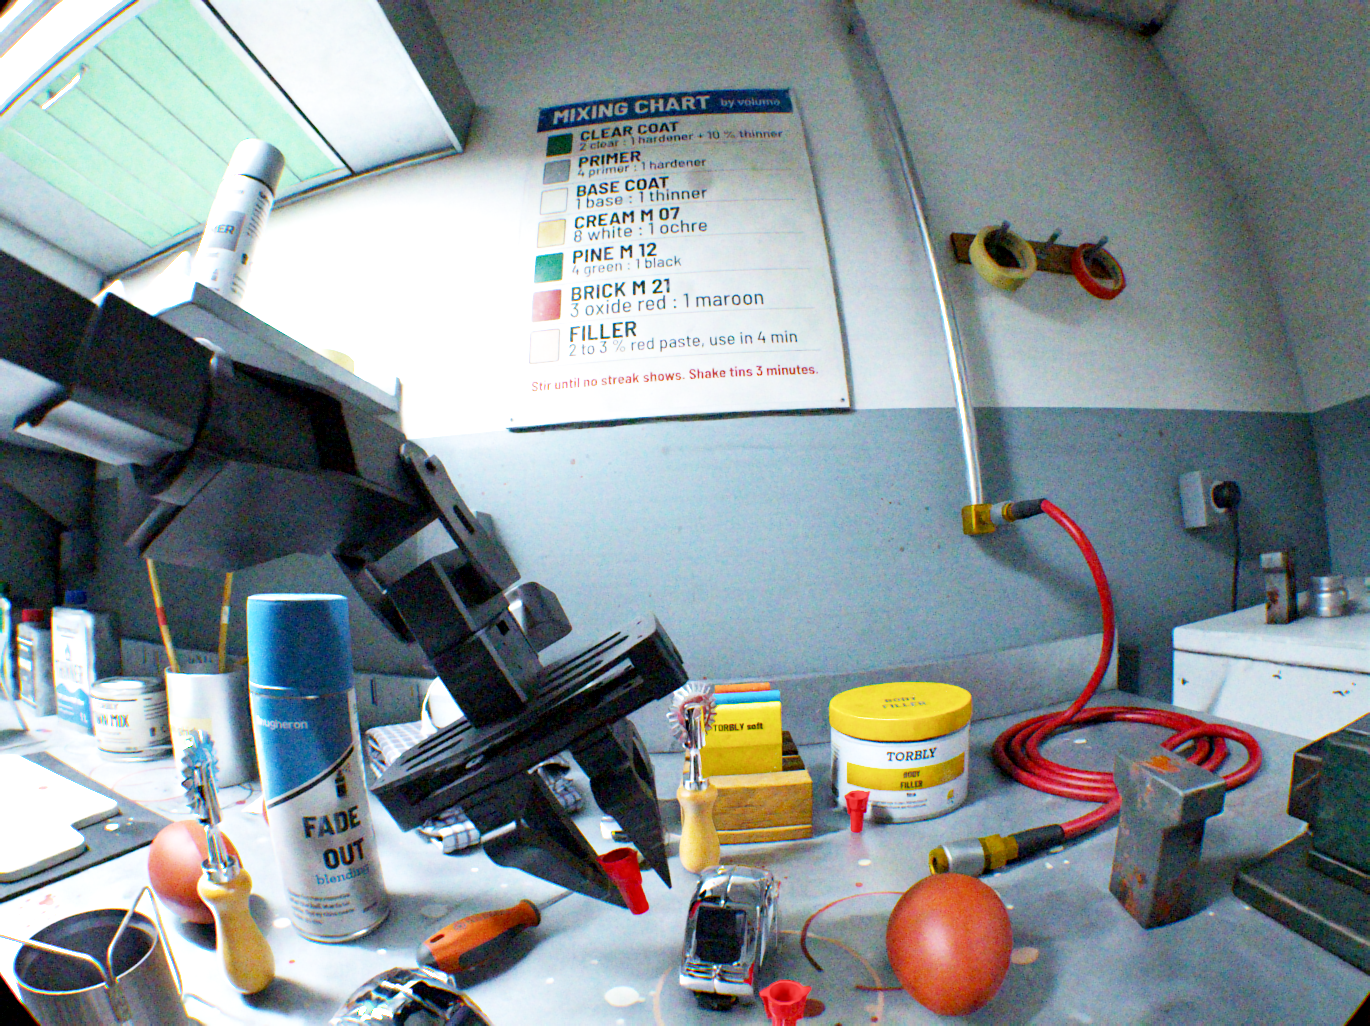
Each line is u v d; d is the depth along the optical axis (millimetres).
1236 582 523
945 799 350
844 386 646
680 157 706
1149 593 596
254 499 125
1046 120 716
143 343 78
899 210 690
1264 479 607
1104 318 656
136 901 112
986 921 158
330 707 230
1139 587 598
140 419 78
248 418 119
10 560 537
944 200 691
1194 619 585
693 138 711
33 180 430
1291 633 340
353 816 226
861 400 651
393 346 690
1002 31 756
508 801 191
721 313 666
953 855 258
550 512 647
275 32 418
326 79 522
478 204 720
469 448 663
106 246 665
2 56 228
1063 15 769
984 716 560
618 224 692
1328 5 325
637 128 719
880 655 606
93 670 380
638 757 226
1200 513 568
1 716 320
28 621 391
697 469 647
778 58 745
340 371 536
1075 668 561
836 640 612
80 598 412
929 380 652
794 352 654
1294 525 591
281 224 745
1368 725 124
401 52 509
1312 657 298
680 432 654
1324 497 592
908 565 620
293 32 428
